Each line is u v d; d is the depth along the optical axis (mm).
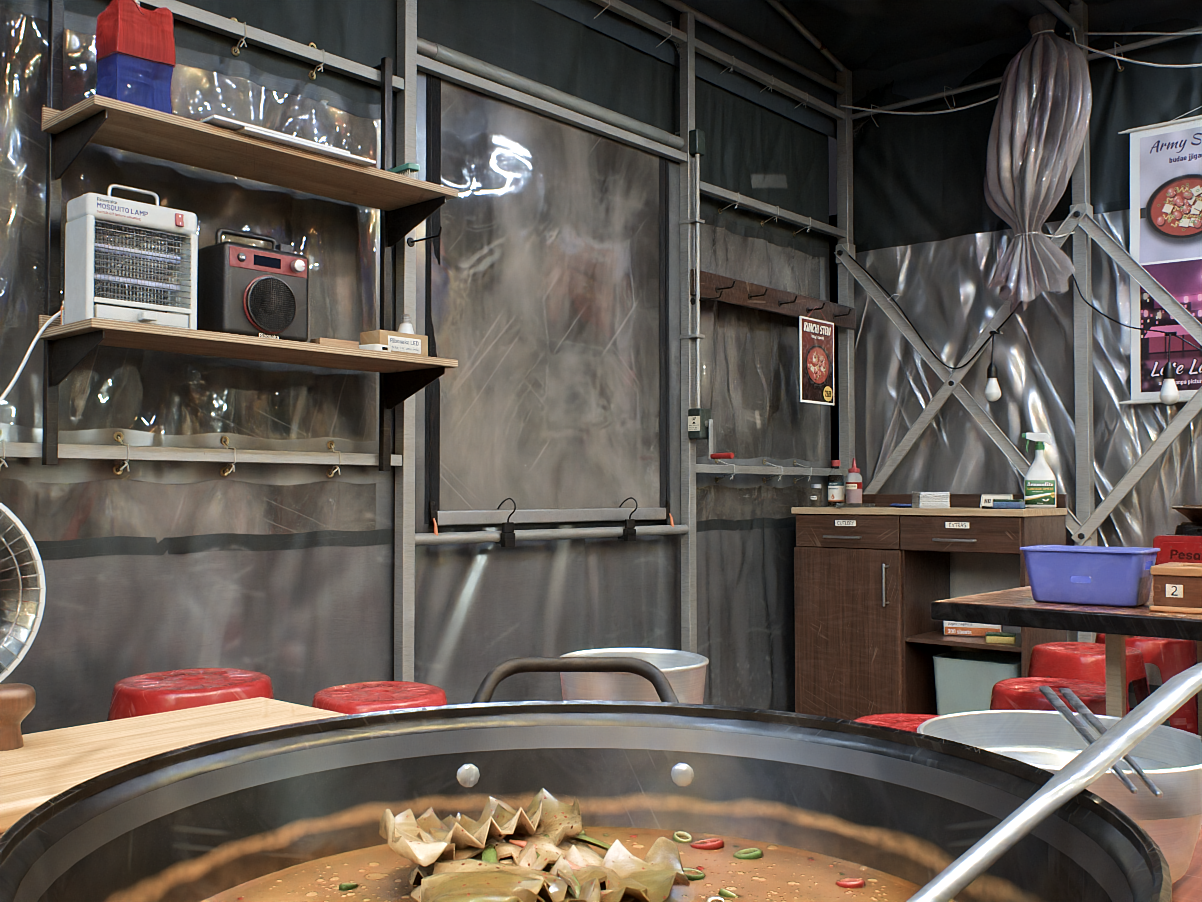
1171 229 3920
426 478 3061
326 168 2525
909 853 364
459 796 416
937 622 4217
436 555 3147
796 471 4391
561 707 434
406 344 2730
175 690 2108
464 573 3229
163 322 2270
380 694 2551
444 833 371
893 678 4027
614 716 432
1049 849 310
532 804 390
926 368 6031
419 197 2772
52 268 2277
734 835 408
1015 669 3830
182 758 354
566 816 382
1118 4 4071
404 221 2861
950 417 5935
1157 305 3941
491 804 392
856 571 4135
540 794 390
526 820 364
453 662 3166
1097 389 4364
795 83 4554
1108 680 1837
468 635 3210
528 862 352
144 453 2439
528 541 3407
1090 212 4076
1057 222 4480
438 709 424
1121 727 320
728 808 411
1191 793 453
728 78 4206
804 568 4283
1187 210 3889
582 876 348
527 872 342
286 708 565
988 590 4204
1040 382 4512
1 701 468
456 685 3173
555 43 3521
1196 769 455
